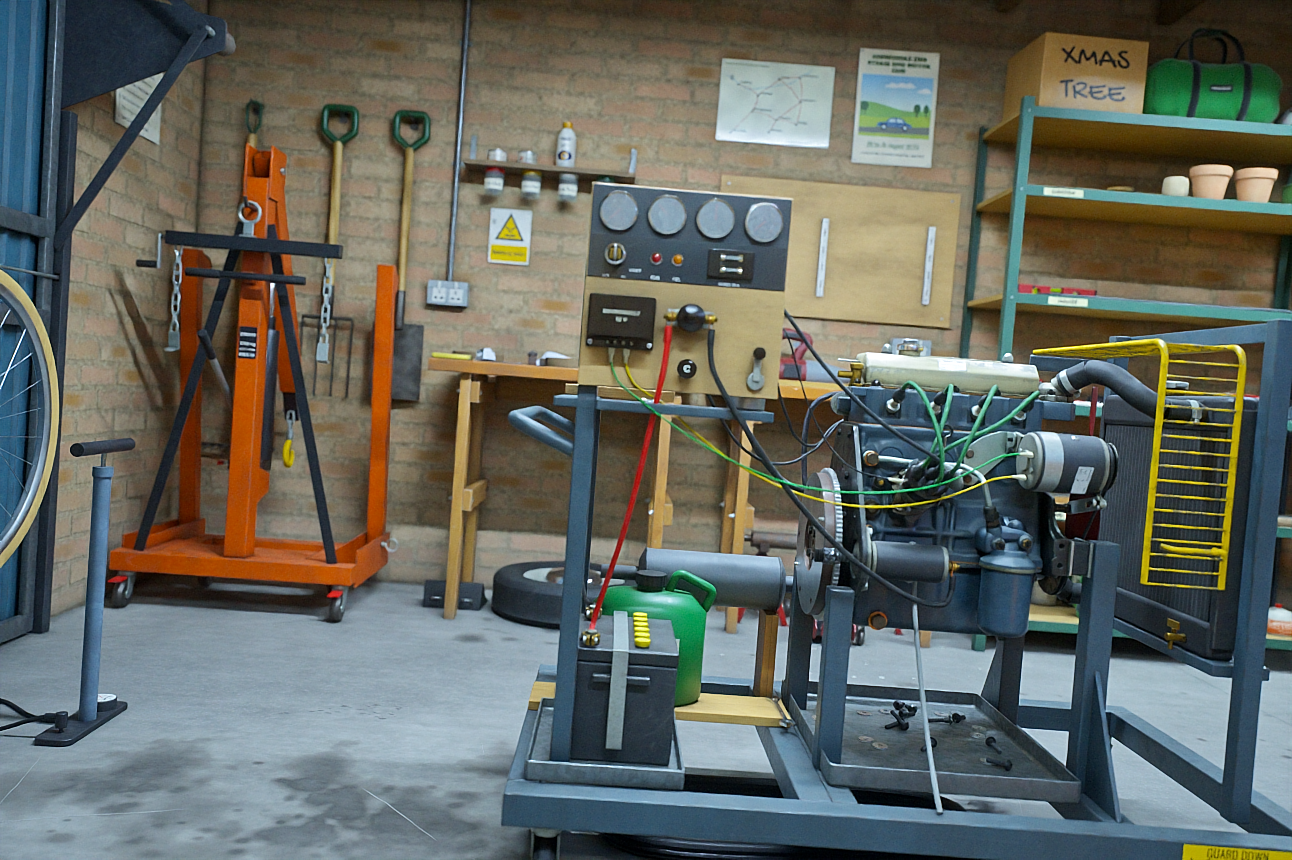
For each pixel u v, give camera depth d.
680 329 1.551
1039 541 1.785
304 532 3.910
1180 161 3.932
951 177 3.914
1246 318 3.518
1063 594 2.007
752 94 3.877
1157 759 1.997
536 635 3.282
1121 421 1.993
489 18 3.851
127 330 3.384
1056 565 1.694
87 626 2.194
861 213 3.892
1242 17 3.916
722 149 3.891
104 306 3.226
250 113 3.844
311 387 3.888
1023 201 3.482
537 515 3.929
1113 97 3.539
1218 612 1.650
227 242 3.153
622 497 3.933
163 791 1.913
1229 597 1.649
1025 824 1.542
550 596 3.359
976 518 1.787
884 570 1.684
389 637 3.121
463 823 1.868
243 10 3.830
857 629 3.476
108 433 3.312
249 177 3.214
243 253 3.222
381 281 3.567
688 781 2.071
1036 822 1.553
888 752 1.794
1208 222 3.807
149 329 3.537
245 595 3.535
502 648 3.092
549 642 3.206
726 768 2.242
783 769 1.713
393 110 3.855
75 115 2.858
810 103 3.884
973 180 3.915
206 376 3.878
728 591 2.018
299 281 3.167
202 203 3.854
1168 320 3.858
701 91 3.879
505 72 3.860
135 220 3.382
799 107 3.883
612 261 1.519
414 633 3.191
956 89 3.901
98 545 2.189
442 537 3.922
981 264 3.929
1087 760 1.685
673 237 1.544
